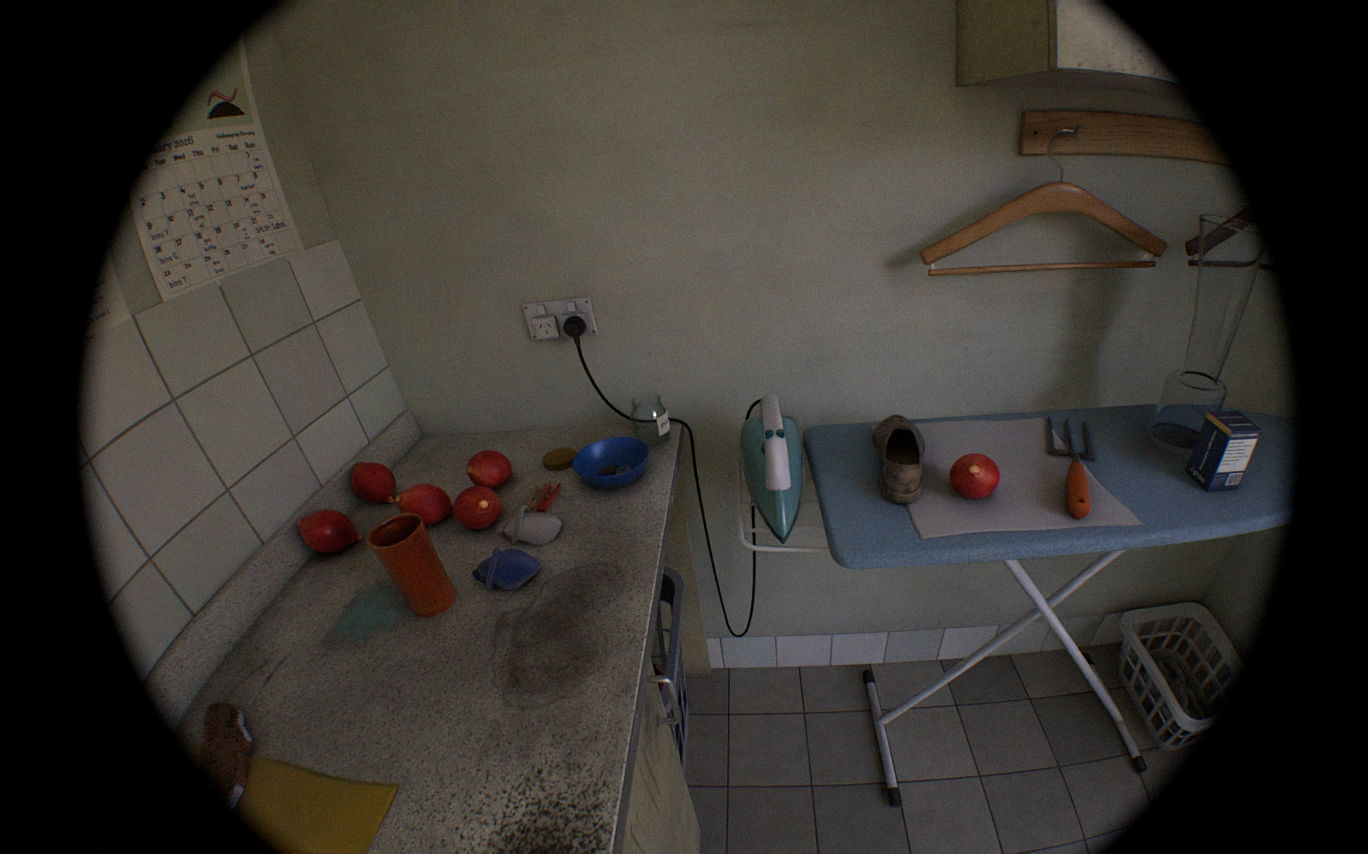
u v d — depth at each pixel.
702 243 0.901
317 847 0.400
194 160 0.615
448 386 1.085
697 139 0.815
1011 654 1.431
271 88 0.747
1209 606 1.251
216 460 0.664
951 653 1.436
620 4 0.718
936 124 0.775
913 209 0.847
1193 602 1.243
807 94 0.769
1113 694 1.258
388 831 0.422
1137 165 0.769
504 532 0.771
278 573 0.728
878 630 1.401
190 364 0.630
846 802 1.150
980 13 0.614
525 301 0.977
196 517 0.626
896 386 1.019
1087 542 0.670
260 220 0.749
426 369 1.067
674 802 0.796
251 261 0.734
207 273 0.656
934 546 0.702
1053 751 1.165
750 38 0.733
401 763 0.484
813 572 1.299
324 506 0.837
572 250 0.922
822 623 1.398
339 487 0.875
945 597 1.320
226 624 0.627
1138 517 0.689
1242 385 0.953
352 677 0.583
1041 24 0.486
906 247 0.881
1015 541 0.688
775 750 1.290
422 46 0.755
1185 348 0.927
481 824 0.428
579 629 0.623
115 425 0.515
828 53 0.736
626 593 0.666
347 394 0.944
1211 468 0.694
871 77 0.749
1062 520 0.708
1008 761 1.167
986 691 1.344
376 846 0.408
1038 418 0.950
